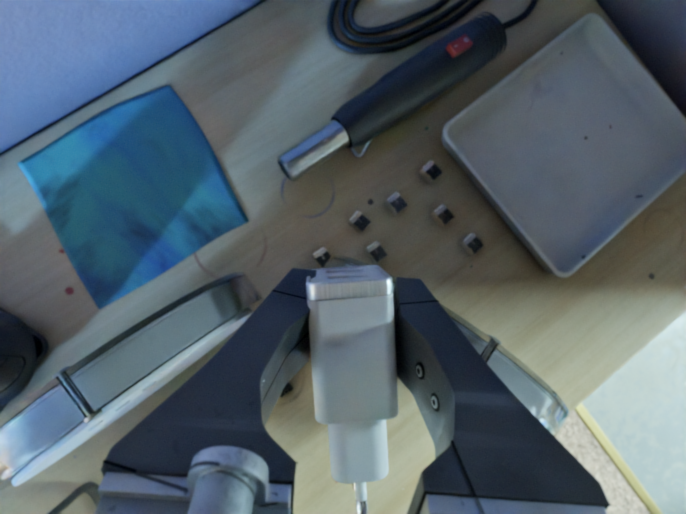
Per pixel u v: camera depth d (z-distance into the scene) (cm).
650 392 137.2
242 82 40.5
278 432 37.3
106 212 37.8
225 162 39.5
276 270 38.9
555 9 45.1
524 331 40.8
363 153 40.1
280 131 40.4
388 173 41.1
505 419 11.9
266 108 40.5
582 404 134.2
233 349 13.0
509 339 40.5
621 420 135.1
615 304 42.1
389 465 38.1
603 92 44.2
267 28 41.4
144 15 34.6
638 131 44.1
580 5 45.5
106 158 38.3
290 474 10.2
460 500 10.1
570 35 43.5
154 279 37.6
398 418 38.6
